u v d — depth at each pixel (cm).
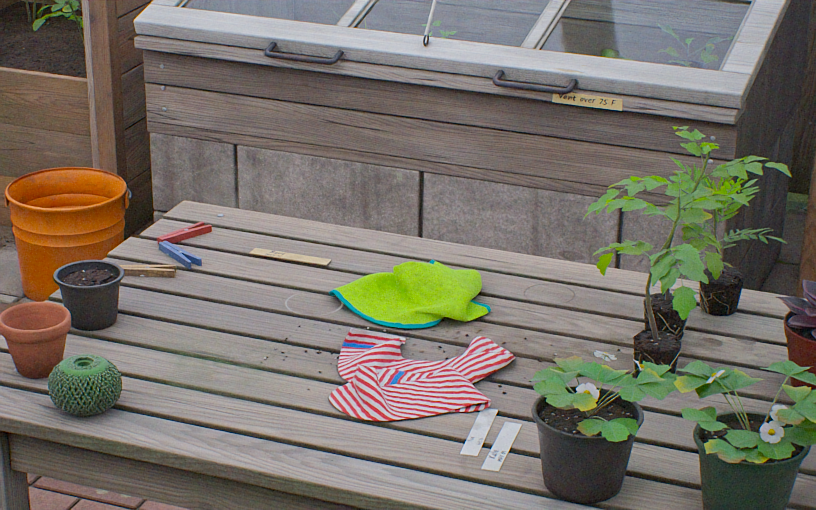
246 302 213.2
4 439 192.3
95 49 396.2
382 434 184.5
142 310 211.1
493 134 350.5
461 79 344.3
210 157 377.5
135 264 223.1
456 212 361.0
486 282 218.5
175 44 364.9
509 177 353.1
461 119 351.6
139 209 425.4
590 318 209.4
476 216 359.7
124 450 183.3
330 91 359.9
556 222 353.5
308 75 360.3
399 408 188.7
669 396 192.1
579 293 215.6
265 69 363.4
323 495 176.0
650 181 194.6
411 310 206.7
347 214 370.6
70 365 186.4
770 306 212.4
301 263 224.1
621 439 164.5
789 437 162.9
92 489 320.1
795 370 170.8
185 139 378.0
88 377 185.1
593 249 352.9
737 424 171.0
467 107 350.0
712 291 208.5
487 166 353.9
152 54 372.0
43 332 191.3
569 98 337.4
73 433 185.0
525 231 356.9
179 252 224.1
